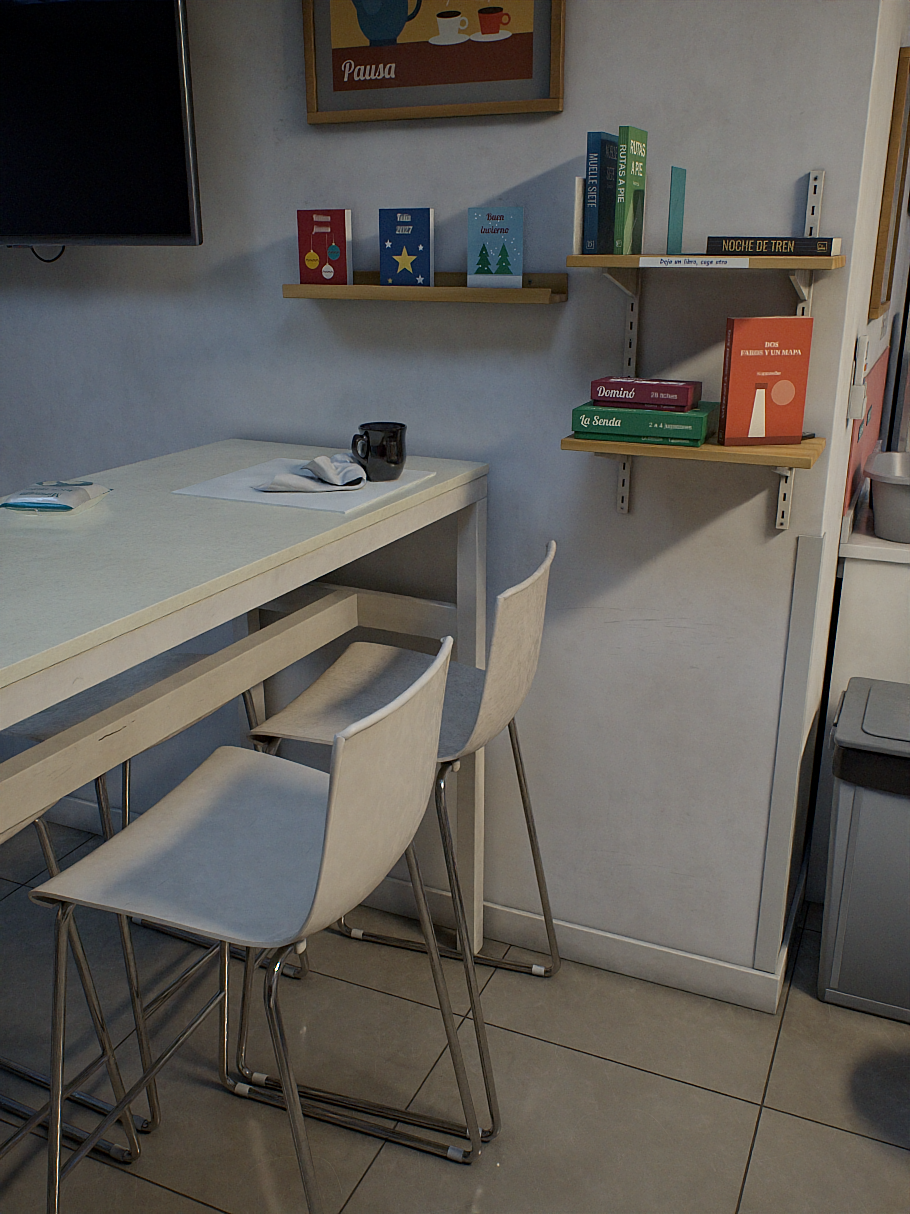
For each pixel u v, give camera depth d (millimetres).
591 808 2311
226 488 1893
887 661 2403
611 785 2275
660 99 1846
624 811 2281
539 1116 2004
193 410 2426
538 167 1962
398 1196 1837
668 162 1871
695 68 1811
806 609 1998
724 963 2282
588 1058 2145
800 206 1807
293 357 2283
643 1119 1997
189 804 1635
